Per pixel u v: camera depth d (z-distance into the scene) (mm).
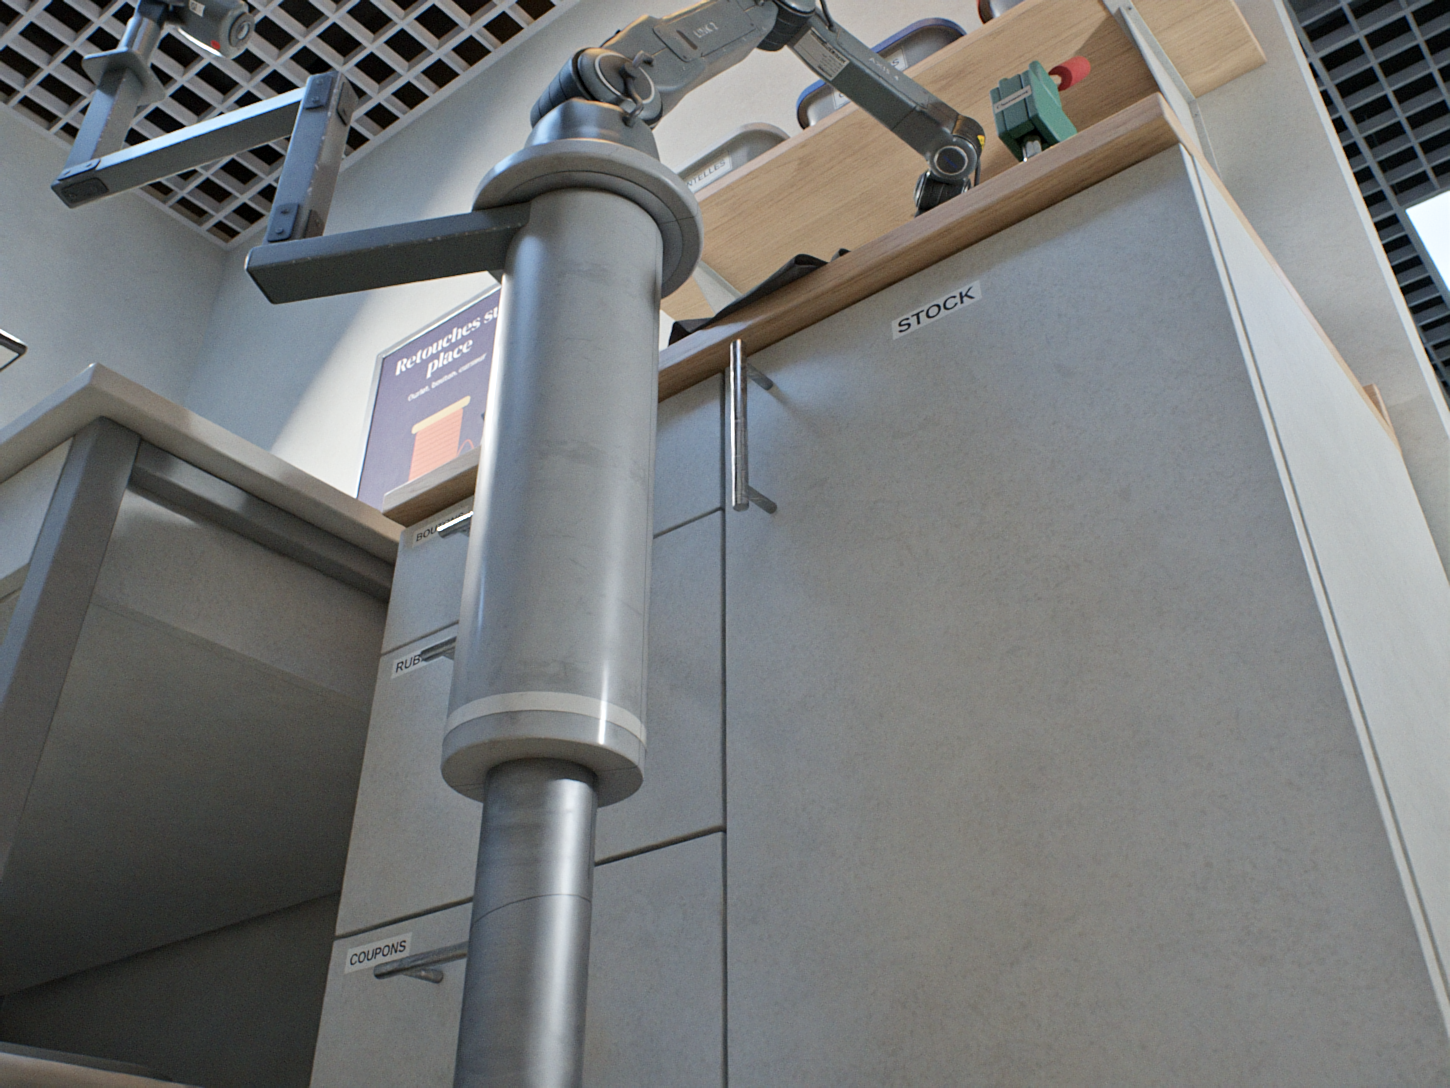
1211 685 743
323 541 1345
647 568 867
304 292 1065
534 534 829
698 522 1072
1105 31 1585
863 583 935
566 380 901
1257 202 1537
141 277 3287
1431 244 3580
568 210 997
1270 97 1598
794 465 1035
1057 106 1190
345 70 3075
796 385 1077
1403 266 4601
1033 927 740
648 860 937
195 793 1547
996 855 774
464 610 831
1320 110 1582
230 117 1212
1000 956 744
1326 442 942
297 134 1141
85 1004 2261
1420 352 1387
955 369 977
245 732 1411
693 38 1249
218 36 1440
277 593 1324
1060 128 1166
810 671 927
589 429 880
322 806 1585
